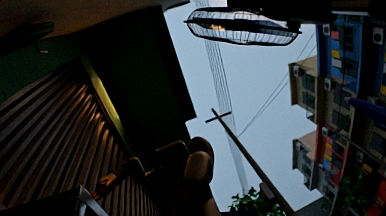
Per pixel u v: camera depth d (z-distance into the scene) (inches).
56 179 40.58
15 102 35.70
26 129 36.26
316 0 12.49
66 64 68.06
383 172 342.79
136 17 100.58
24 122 36.88
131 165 39.15
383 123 82.70
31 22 25.95
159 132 132.68
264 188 186.45
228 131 293.15
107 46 103.04
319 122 547.99
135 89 116.96
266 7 18.18
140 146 129.76
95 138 72.63
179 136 137.61
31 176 33.89
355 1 10.29
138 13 99.95
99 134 76.22
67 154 49.26
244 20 25.65
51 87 50.89
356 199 396.41
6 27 21.00
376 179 367.19
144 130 129.46
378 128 362.37
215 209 25.99
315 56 591.21
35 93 43.22
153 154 138.79
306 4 13.18
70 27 54.80
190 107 142.37
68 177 46.70
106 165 72.23
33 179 33.58
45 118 46.13
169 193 158.27
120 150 95.72
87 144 63.15
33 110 42.00
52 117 49.00
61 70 62.14
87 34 95.42
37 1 18.39
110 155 79.36
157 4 98.29
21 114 37.18
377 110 86.88
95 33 98.55
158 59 112.98
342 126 441.79
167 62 125.44
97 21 72.28
